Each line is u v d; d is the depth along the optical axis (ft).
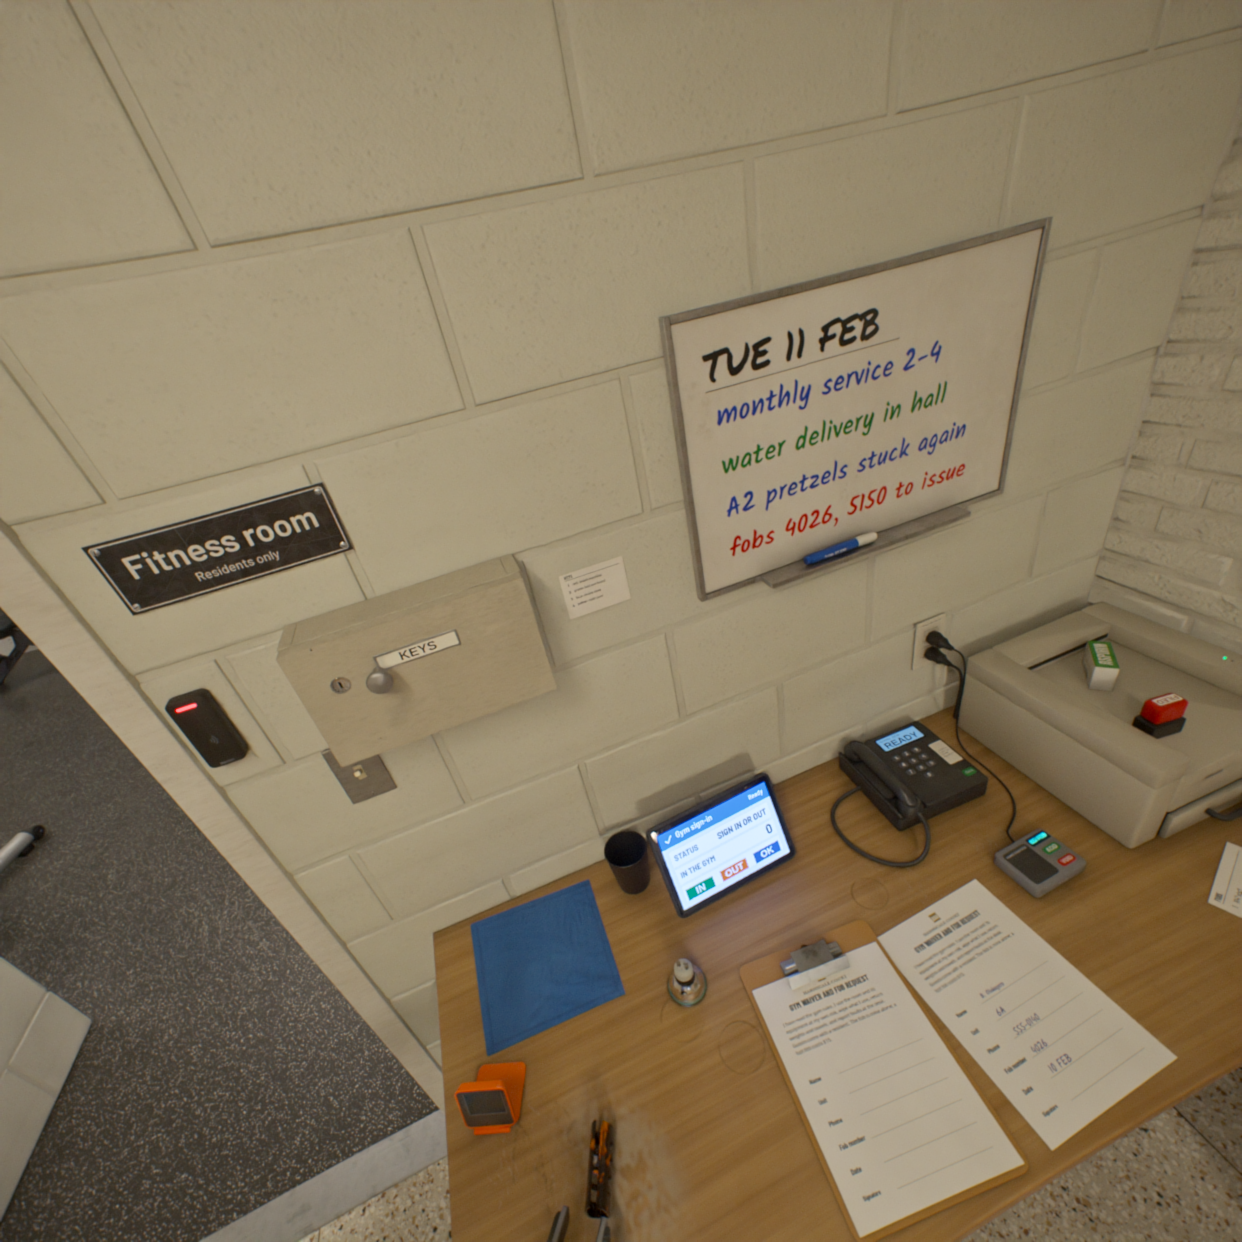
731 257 2.452
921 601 3.792
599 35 2.002
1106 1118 2.404
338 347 2.136
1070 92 2.641
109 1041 6.041
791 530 3.119
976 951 2.969
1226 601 3.616
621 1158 2.555
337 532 2.402
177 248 1.886
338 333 2.117
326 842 3.079
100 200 1.789
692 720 3.576
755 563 3.136
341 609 2.525
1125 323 3.328
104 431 2.022
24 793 9.963
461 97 1.947
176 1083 5.564
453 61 1.905
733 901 3.435
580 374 2.460
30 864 8.470
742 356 2.604
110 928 7.228
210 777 2.687
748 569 3.138
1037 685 3.573
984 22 2.393
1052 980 2.812
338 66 1.825
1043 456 3.584
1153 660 3.745
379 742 2.582
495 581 2.479
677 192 2.278
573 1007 3.102
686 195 2.294
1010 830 3.479
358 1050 5.468
